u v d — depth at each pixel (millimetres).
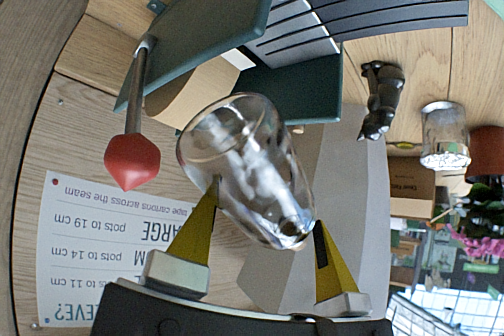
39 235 220
